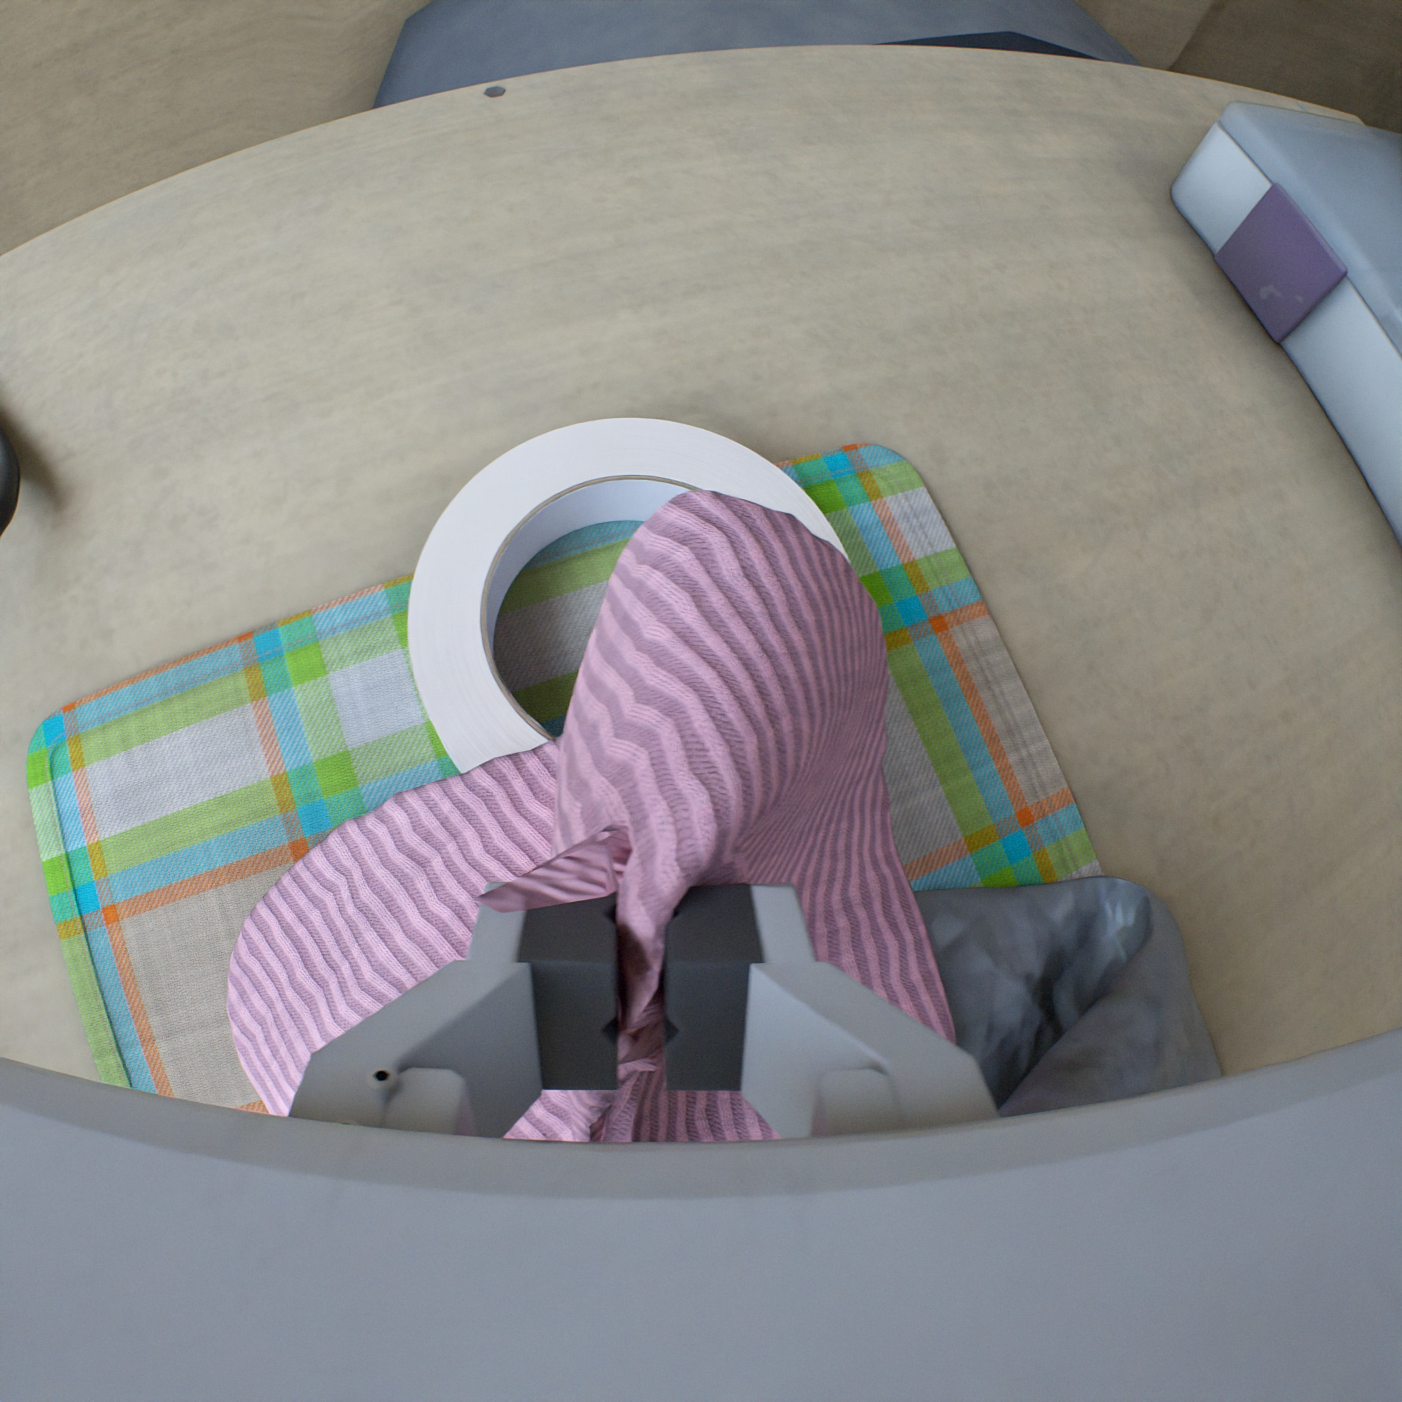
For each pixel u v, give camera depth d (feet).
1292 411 0.909
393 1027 0.240
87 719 0.616
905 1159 0.170
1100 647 0.763
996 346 0.850
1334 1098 0.166
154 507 0.687
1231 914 0.707
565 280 0.804
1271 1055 0.672
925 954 0.577
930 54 1.024
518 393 0.760
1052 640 0.758
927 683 0.716
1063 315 0.882
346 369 0.748
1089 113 1.041
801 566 0.434
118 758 0.612
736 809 0.327
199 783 0.618
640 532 0.436
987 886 0.674
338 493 0.712
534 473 0.651
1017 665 0.746
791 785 0.381
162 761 0.618
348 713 0.649
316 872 0.589
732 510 0.424
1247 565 0.821
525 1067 0.286
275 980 0.557
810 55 0.979
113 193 1.514
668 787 0.327
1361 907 0.728
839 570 0.476
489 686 0.601
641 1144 0.179
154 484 0.693
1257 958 0.698
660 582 0.397
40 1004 0.556
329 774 0.634
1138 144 1.037
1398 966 0.716
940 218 0.901
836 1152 0.174
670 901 0.307
